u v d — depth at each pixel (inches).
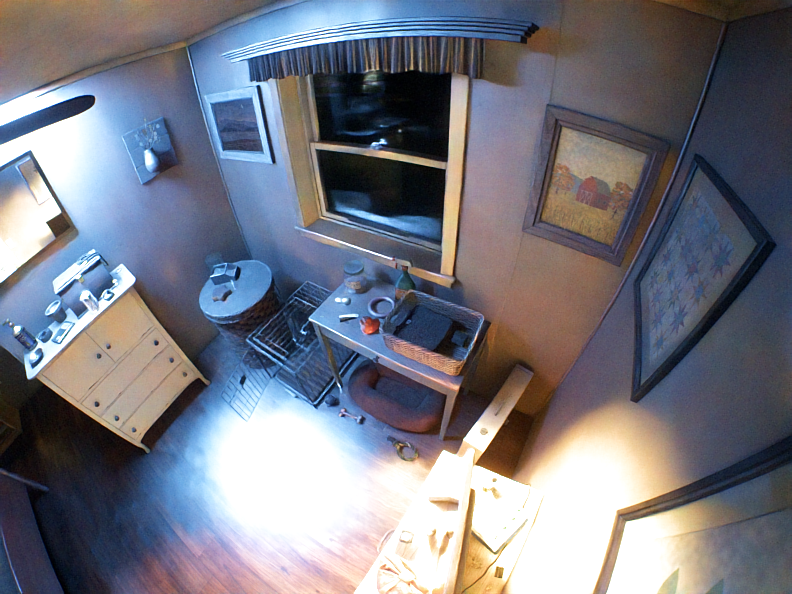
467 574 28.82
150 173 55.90
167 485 58.93
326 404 79.29
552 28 24.24
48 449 57.43
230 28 41.57
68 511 46.57
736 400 10.34
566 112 29.62
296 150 58.73
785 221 9.13
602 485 21.62
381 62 34.89
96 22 15.96
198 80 55.01
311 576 48.60
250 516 56.94
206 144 67.02
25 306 36.95
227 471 64.21
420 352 52.11
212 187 74.59
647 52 20.66
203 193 72.72
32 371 34.28
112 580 38.20
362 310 63.16
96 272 45.87
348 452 70.14
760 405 8.50
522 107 32.81
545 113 31.11
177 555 46.98
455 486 29.99
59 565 35.79
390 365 58.26
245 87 49.67
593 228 37.93
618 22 20.21
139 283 63.57
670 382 18.30
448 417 60.73
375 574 29.12
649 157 27.45
